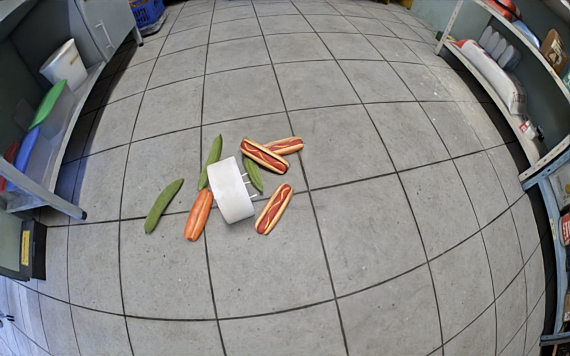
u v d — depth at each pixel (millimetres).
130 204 546
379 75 837
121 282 433
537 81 510
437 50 994
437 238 505
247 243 510
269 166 576
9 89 299
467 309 383
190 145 646
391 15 1295
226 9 1210
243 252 499
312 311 431
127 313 391
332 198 569
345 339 392
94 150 640
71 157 626
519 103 594
